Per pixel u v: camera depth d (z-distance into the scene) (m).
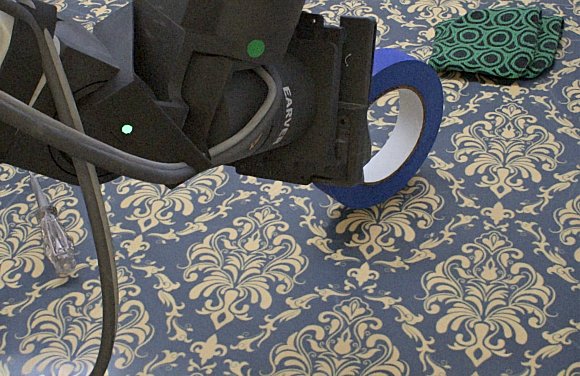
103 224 0.414
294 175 0.583
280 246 0.738
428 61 0.910
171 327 0.678
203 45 0.450
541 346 0.646
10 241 0.761
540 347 0.645
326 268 0.716
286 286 0.704
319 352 0.653
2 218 0.783
